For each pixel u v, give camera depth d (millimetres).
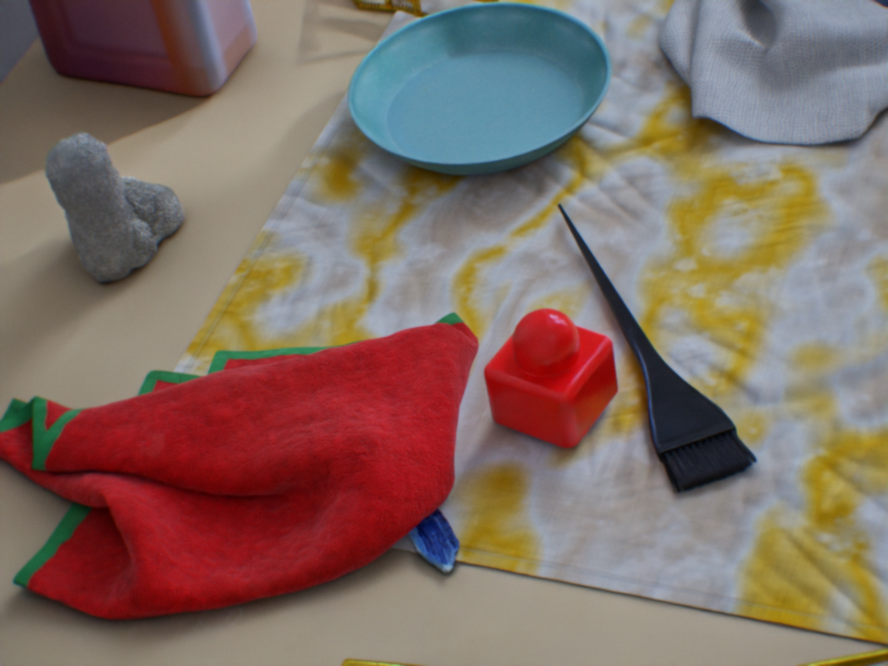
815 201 1041
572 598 880
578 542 900
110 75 1201
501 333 1004
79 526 945
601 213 1059
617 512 910
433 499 912
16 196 1144
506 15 1166
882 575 863
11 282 1090
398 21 1211
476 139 1111
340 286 1047
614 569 886
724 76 1100
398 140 1120
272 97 1177
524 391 923
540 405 923
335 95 1169
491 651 865
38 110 1201
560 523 910
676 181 1069
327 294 1044
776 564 875
